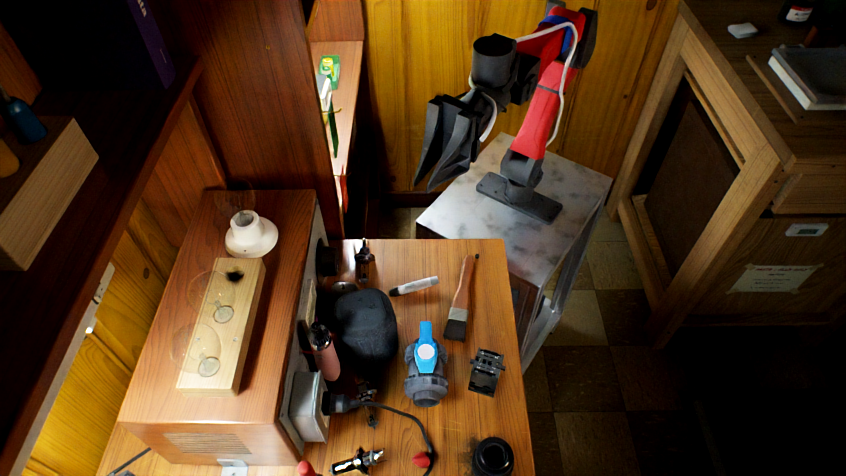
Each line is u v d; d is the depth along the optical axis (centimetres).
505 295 98.6
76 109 68.3
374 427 82.0
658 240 181.7
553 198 121.6
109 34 64.5
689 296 149.5
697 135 154.6
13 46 66.9
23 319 47.1
